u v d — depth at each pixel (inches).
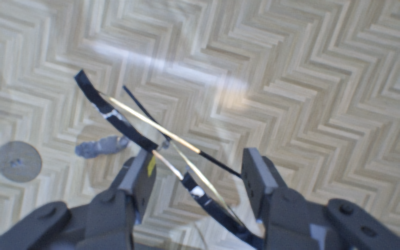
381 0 10.48
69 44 10.64
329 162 11.71
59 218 2.51
